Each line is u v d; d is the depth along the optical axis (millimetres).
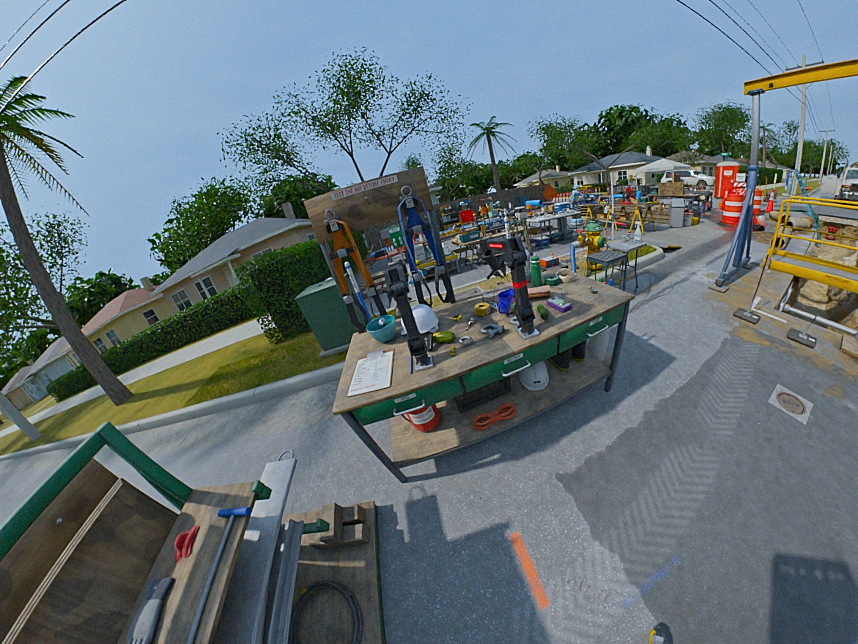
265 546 473
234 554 309
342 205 1134
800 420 567
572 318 1052
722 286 1942
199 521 369
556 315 1115
